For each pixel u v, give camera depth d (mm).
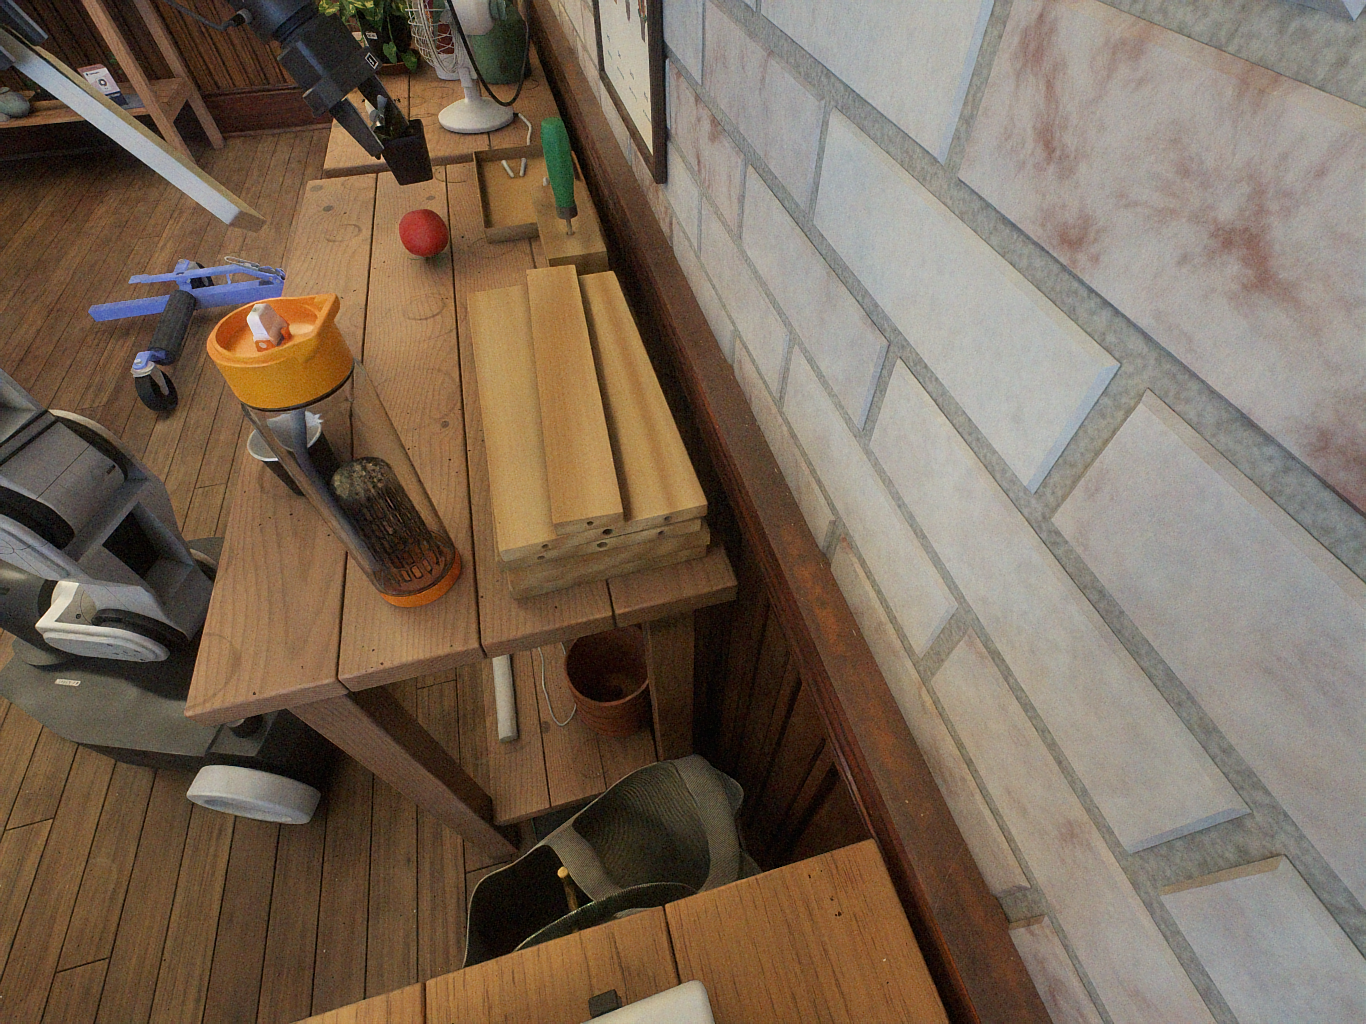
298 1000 1007
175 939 1058
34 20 2660
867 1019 293
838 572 411
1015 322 210
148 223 2588
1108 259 172
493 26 1056
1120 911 221
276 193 2754
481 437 647
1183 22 144
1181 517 167
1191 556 166
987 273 218
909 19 231
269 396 343
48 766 1235
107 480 892
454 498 595
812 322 367
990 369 227
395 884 1108
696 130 508
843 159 296
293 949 1049
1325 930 153
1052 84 177
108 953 1046
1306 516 140
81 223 2590
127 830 1163
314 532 571
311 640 503
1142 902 213
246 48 2904
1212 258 145
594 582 537
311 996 1011
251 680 482
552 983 301
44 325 2147
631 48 641
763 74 364
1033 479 218
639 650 967
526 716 1092
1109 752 209
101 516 931
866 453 342
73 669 1181
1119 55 157
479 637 507
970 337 234
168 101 2638
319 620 515
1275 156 130
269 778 1049
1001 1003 282
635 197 763
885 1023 292
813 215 344
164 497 999
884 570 346
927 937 318
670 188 631
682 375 662
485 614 518
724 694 889
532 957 308
